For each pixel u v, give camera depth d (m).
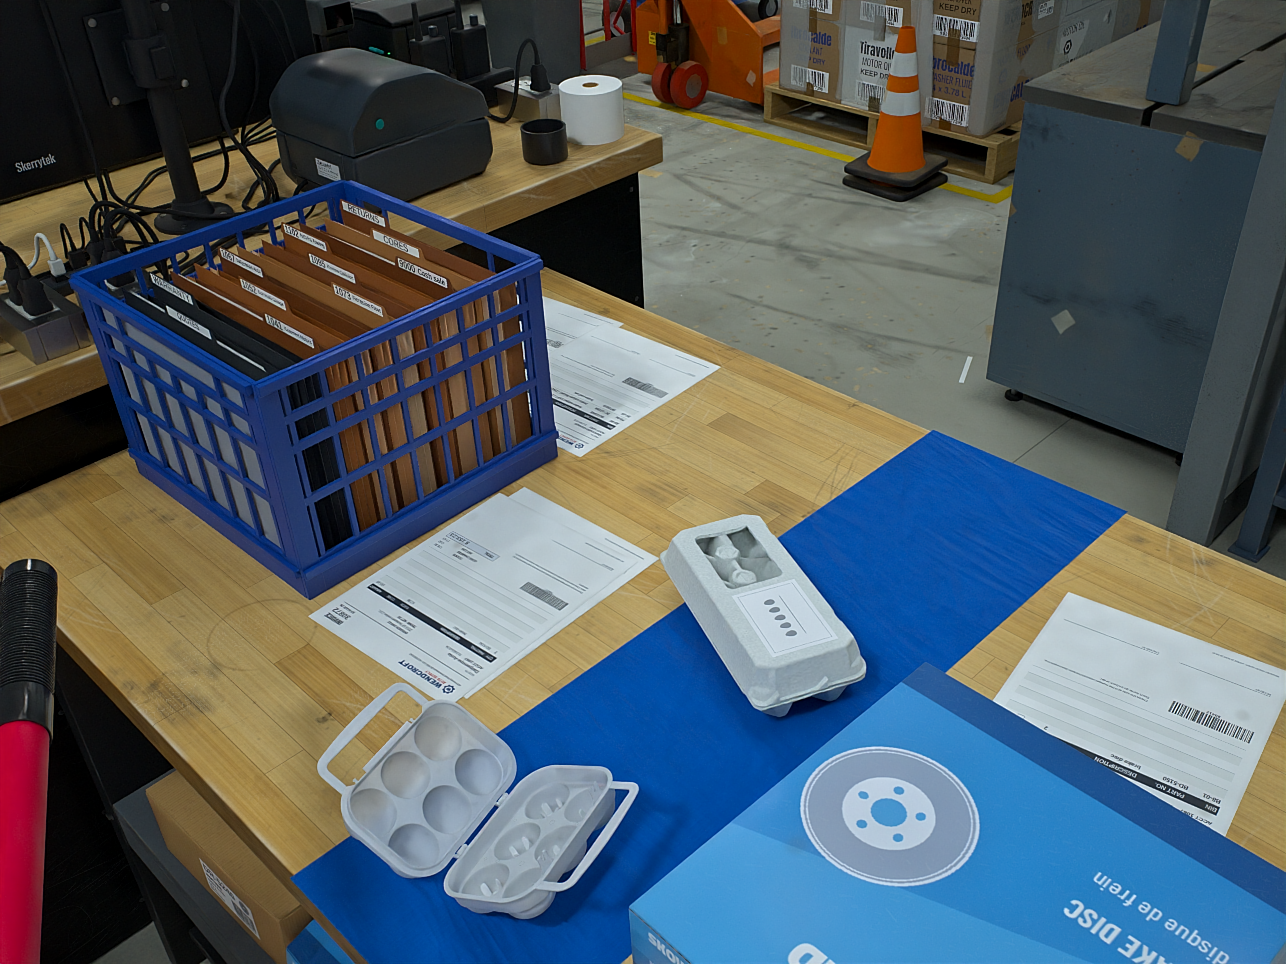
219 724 1.182
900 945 0.810
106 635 1.294
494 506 1.451
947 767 0.931
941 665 1.205
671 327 1.798
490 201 1.804
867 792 0.914
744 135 4.732
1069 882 0.845
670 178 4.408
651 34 5.130
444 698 1.195
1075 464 2.866
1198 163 2.476
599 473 1.500
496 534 1.406
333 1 2.089
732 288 3.679
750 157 4.542
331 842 1.062
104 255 1.490
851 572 1.326
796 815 0.899
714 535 1.285
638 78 5.356
